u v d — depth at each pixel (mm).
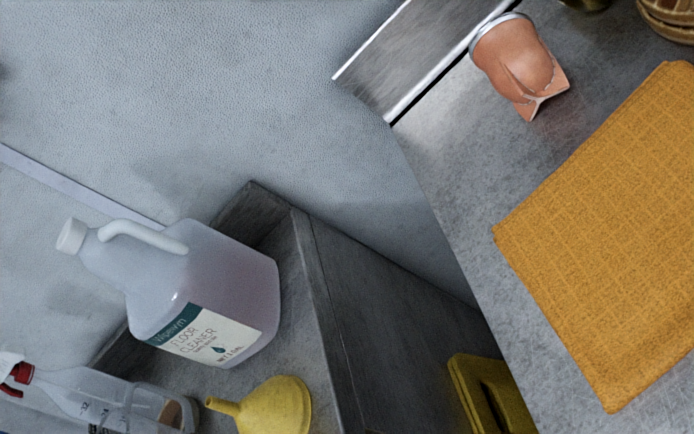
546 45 648
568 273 493
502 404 901
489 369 955
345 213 963
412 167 735
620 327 436
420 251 1060
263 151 851
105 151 791
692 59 492
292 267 836
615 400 411
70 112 739
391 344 844
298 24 734
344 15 739
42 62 684
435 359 914
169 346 763
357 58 749
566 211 522
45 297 942
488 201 617
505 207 596
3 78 682
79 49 687
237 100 787
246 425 667
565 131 577
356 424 653
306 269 815
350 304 837
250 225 905
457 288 1154
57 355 1042
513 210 570
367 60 754
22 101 711
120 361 1052
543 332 502
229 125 810
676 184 449
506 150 628
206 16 700
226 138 823
